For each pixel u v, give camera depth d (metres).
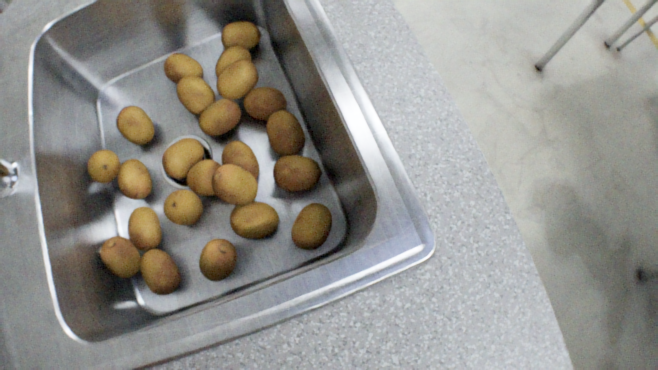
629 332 1.120
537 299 0.322
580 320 1.146
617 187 1.291
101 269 0.429
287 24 0.452
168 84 0.581
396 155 0.360
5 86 0.394
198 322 0.317
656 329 1.115
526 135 1.353
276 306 0.322
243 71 0.503
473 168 0.361
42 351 0.303
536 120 1.373
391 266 0.330
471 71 1.433
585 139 1.351
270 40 0.602
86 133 0.512
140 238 0.457
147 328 0.316
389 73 0.391
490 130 1.358
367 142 0.366
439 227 0.344
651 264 1.194
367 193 0.381
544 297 0.323
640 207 1.265
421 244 0.337
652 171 1.312
